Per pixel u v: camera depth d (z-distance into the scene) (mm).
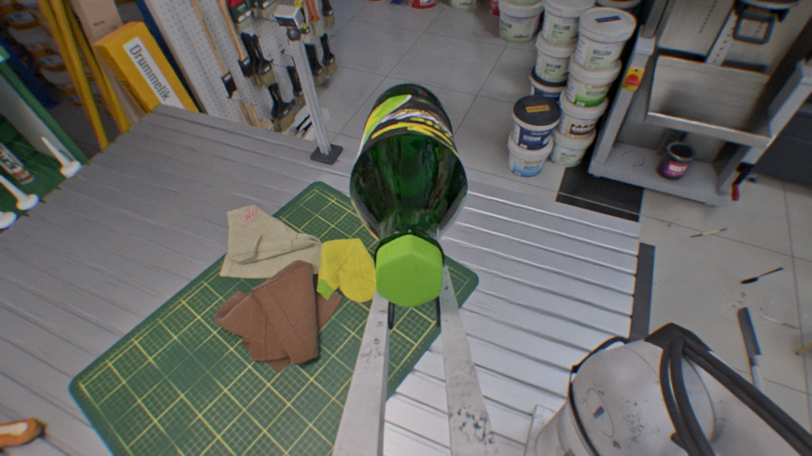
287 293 741
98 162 1043
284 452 611
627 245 809
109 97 1724
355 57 2783
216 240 868
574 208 873
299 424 634
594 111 1765
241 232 865
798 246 1703
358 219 880
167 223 904
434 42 2853
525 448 593
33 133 1373
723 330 1500
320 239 853
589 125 1842
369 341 156
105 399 671
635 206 1877
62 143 1329
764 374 1396
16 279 832
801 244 1708
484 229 851
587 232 833
